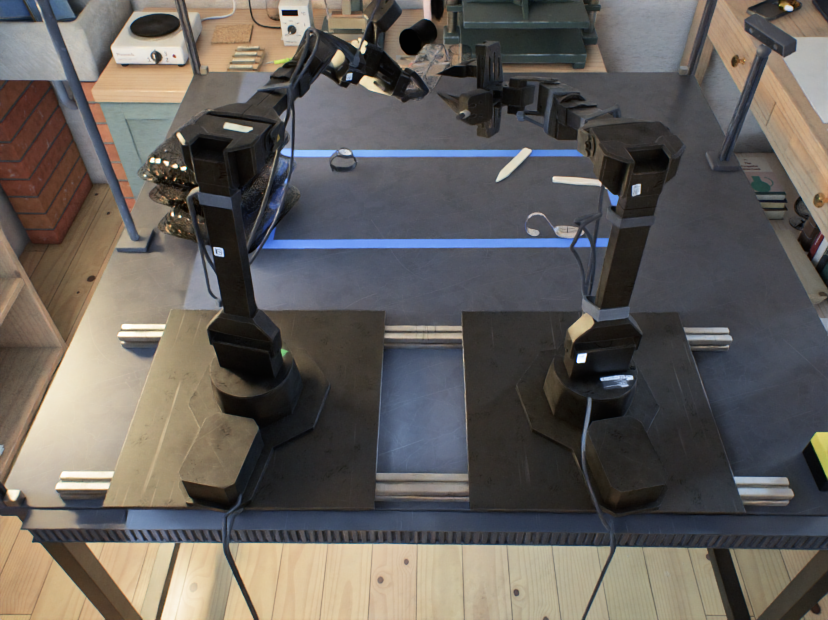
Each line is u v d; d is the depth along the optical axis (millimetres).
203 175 844
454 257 1399
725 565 1610
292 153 1053
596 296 962
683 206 1506
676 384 1135
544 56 2089
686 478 1019
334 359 1174
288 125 1731
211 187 853
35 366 2169
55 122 2663
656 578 1810
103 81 2084
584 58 2092
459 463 1079
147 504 995
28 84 2486
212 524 1016
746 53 1922
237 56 2138
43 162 2581
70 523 1019
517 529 1008
